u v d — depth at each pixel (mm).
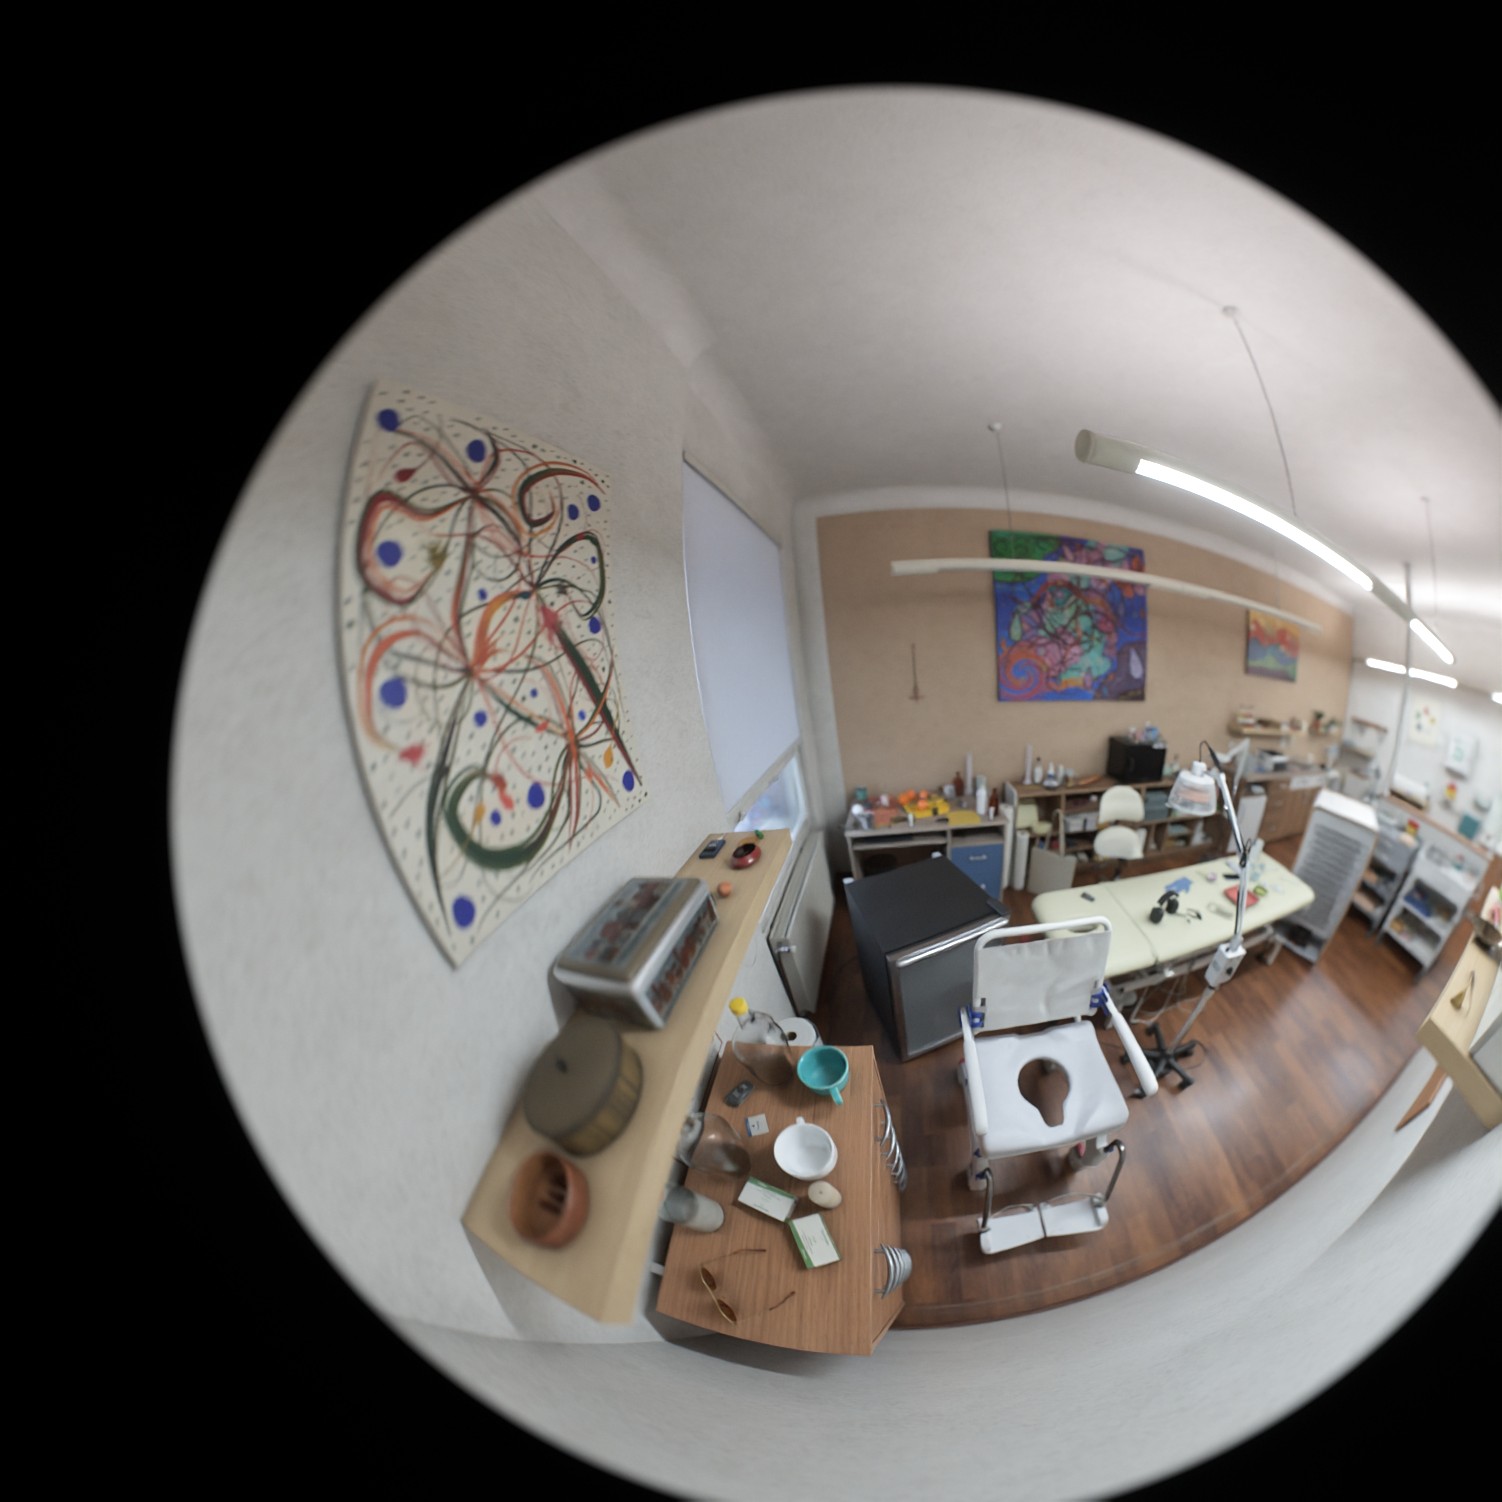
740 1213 407
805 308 433
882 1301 322
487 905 291
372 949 111
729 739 1312
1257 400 409
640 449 515
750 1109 649
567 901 471
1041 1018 1108
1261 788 2670
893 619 2524
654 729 785
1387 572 904
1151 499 1759
